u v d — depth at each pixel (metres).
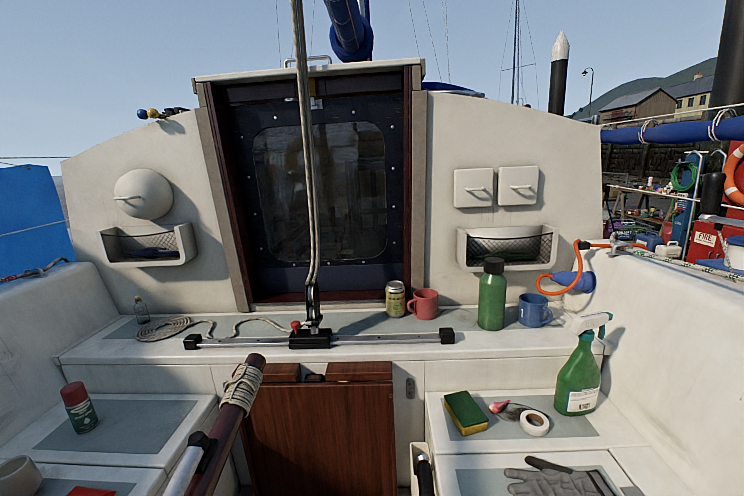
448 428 0.764
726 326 0.566
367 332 0.974
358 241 1.140
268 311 1.160
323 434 0.887
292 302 1.146
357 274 1.174
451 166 0.989
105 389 0.949
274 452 0.914
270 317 1.106
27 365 0.862
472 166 0.987
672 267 0.760
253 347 0.929
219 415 0.409
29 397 0.847
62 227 1.442
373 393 0.841
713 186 0.636
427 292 1.076
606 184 1.525
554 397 0.798
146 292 1.161
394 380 0.891
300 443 0.900
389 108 1.010
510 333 0.922
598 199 0.998
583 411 0.766
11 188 1.220
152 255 1.068
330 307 1.145
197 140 1.001
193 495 0.323
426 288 1.075
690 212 3.489
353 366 0.857
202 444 0.342
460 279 1.093
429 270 1.089
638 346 0.754
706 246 3.290
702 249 3.337
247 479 1.027
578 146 0.957
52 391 0.907
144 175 0.981
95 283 1.125
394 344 0.904
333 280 1.184
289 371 0.851
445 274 1.090
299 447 0.905
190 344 0.923
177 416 0.847
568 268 1.067
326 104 1.014
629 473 0.622
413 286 1.091
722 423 0.545
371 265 1.161
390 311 1.044
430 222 1.042
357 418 0.867
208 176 1.015
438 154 0.981
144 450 0.743
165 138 1.003
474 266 1.007
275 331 1.010
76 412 0.778
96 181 1.050
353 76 0.968
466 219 1.035
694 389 0.605
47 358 0.916
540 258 1.037
